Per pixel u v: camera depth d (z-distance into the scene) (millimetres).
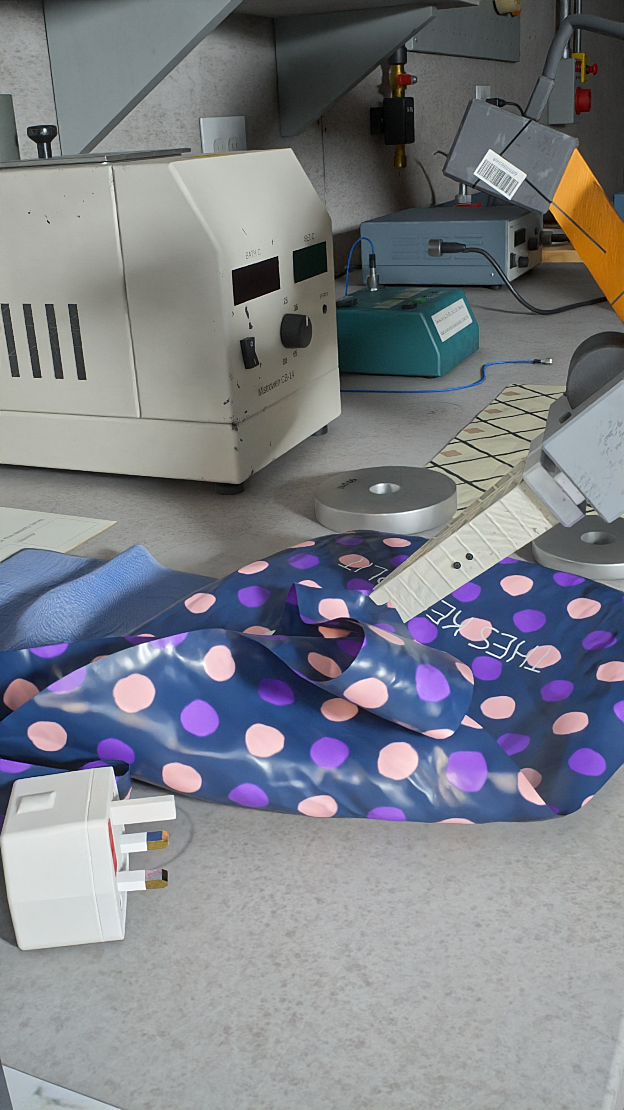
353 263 2070
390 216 1818
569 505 473
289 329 852
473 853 420
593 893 394
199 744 427
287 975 365
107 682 426
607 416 446
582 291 1655
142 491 862
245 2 1417
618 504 458
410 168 2310
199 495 844
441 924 384
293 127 1711
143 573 688
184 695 434
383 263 1758
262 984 361
